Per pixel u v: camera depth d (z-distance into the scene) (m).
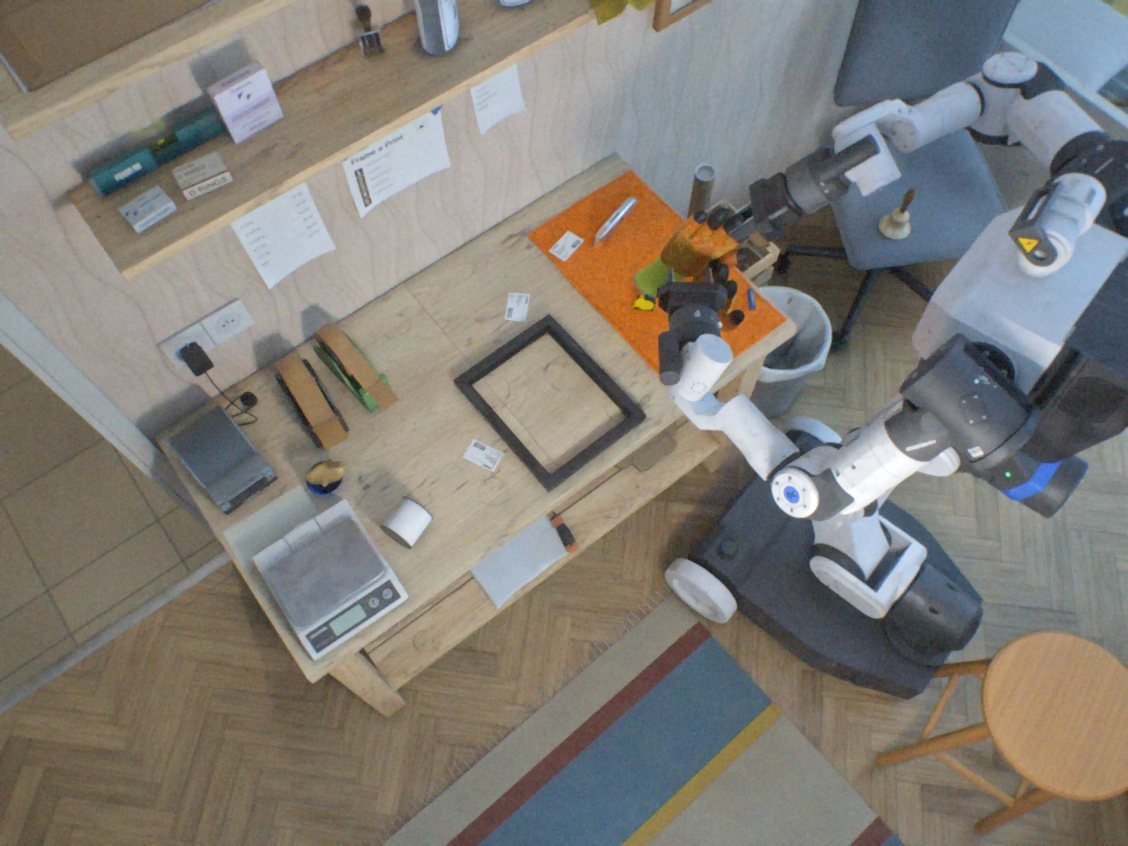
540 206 2.075
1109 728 1.718
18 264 1.358
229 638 2.419
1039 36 2.585
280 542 1.698
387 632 2.207
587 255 2.008
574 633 2.410
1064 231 1.117
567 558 2.293
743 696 2.327
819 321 2.467
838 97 2.457
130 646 2.415
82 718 2.336
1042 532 2.512
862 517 1.912
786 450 1.414
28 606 2.466
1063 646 1.785
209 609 2.454
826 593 2.275
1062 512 2.537
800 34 2.287
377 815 2.225
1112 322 1.176
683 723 2.301
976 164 2.535
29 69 0.976
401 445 1.819
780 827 2.193
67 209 1.341
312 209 1.655
